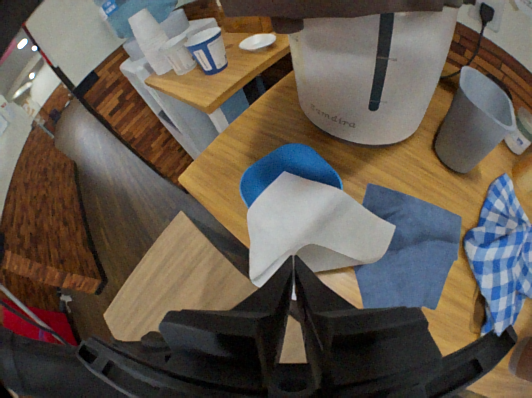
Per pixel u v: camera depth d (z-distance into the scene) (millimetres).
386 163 255
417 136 263
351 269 209
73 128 2884
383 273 194
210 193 287
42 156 1251
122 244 1288
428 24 95
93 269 1109
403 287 182
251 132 323
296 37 176
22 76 1331
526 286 99
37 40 209
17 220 553
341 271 210
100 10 275
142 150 913
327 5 66
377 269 197
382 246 183
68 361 60
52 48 282
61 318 892
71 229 1167
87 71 480
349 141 266
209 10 583
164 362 143
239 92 805
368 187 245
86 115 2878
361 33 125
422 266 174
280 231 195
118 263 1222
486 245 141
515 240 121
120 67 542
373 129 221
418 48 118
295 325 245
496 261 137
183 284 298
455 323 145
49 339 579
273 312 64
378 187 242
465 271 169
